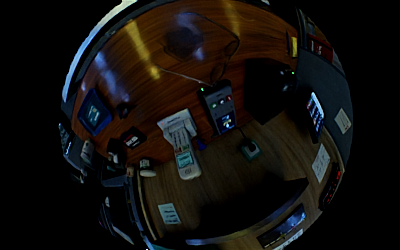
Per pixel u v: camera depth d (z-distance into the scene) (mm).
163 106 210
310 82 221
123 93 134
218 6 62
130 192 278
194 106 250
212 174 330
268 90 173
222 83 203
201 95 215
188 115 246
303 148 233
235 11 74
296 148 255
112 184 310
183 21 84
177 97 210
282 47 167
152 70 139
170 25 82
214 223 160
